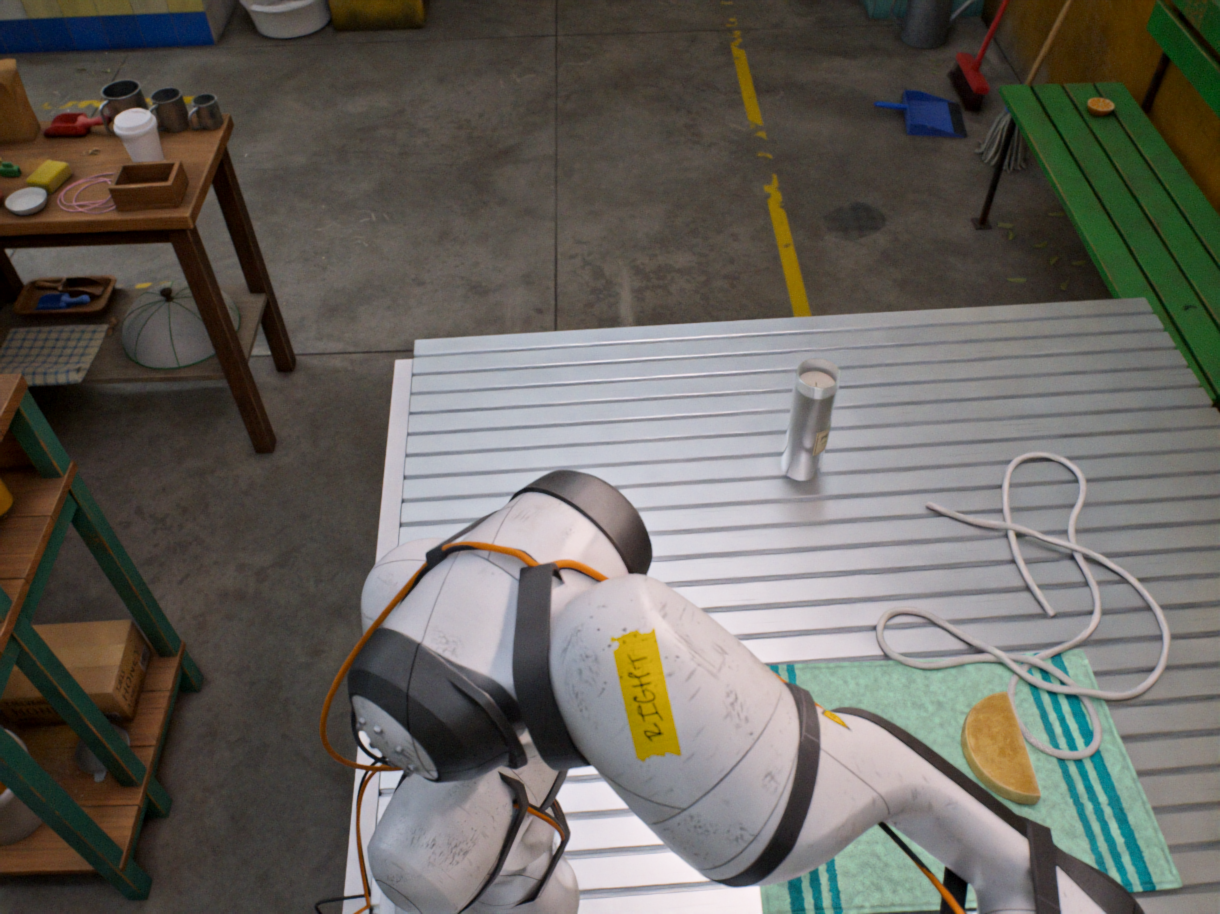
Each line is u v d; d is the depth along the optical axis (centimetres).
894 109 391.6
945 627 137.4
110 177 230.1
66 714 178.5
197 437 285.3
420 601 60.0
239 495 270.9
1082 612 139.7
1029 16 392.8
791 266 329.3
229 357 253.7
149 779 203.7
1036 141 294.0
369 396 294.5
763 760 52.7
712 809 52.4
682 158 372.3
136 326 259.3
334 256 338.5
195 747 223.4
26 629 162.5
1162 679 132.1
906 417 164.1
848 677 133.0
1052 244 334.1
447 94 406.6
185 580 253.1
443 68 420.6
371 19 440.4
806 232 341.2
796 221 345.4
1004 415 163.9
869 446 160.3
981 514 152.2
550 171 368.6
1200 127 285.4
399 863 81.6
